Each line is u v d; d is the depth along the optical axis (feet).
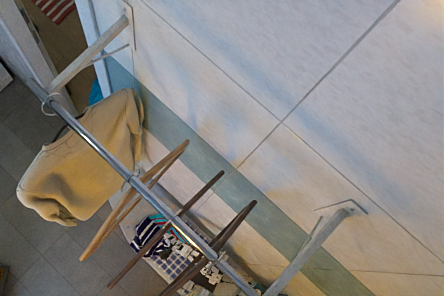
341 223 1.819
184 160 3.089
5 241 7.545
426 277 1.606
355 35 0.952
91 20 2.168
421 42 0.837
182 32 1.571
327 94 1.196
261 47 1.263
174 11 1.494
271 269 3.773
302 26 1.059
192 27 1.485
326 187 1.659
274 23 1.132
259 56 1.308
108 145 2.924
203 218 4.424
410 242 1.491
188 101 2.083
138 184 1.623
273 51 1.233
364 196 1.486
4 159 7.833
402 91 0.974
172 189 4.494
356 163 1.360
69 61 8.196
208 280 4.398
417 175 1.171
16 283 7.404
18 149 7.868
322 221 1.967
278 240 2.824
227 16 1.272
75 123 1.673
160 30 1.700
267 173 2.026
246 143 1.934
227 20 1.288
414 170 1.164
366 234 1.714
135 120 2.736
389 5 0.828
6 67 8.183
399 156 1.166
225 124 1.949
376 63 0.969
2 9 4.149
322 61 1.104
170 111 2.431
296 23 1.067
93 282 7.397
